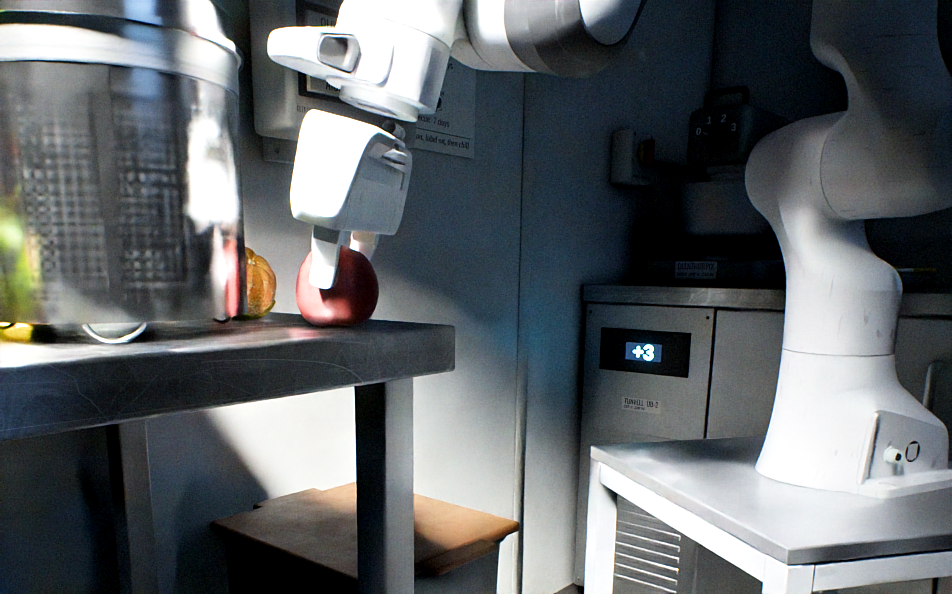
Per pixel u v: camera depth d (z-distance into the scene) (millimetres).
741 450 999
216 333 589
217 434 1190
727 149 1765
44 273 496
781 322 1596
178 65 505
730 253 1840
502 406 1726
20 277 499
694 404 1751
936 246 1928
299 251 1255
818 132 803
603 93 1844
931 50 735
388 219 674
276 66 1077
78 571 1059
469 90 1490
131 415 463
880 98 734
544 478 1897
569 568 2051
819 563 672
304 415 1312
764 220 1802
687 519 810
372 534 684
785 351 861
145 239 509
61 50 469
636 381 1839
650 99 2011
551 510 1942
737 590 1750
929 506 772
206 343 517
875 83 737
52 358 436
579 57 558
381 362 610
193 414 1155
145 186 503
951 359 1409
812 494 811
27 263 496
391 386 652
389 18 553
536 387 1814
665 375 1783
